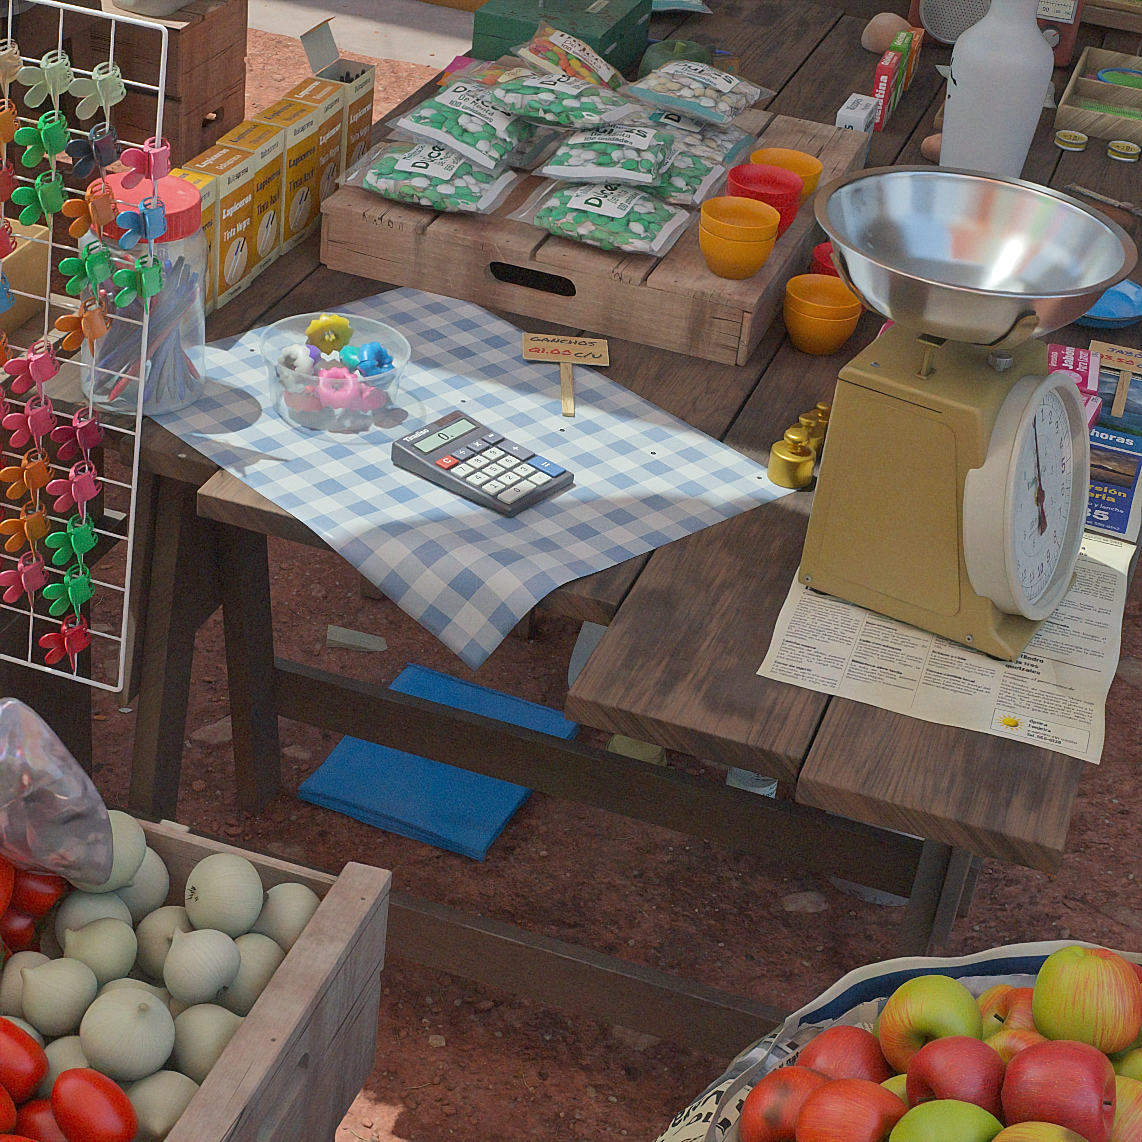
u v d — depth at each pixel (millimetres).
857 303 2342
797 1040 1650
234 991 1825
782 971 2579
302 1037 1771
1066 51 3285
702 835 2552
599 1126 2341
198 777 2773
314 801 2740
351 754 2808
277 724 2700
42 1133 1673
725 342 2322
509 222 2406
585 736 2936
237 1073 1692
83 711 2566
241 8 4503
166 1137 1633
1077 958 1546
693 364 2326
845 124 2797
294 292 2375
